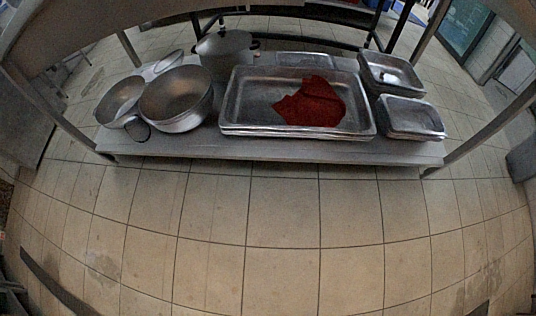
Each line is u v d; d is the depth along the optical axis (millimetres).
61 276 513
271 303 574
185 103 717
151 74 869
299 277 619
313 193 769
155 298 560
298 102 647
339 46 964
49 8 121
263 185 789
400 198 740
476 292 442
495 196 680
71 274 536
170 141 661
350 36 1383
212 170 822
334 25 1479
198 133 673
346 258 642
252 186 787
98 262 598
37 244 562
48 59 228
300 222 717
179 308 550
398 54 1301
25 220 618
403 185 768
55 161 860
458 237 616
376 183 779
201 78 696
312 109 632
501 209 630
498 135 921
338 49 1261
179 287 592
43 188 756
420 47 679
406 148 633
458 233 625
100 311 479
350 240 674
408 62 736
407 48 1383
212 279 615
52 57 229
